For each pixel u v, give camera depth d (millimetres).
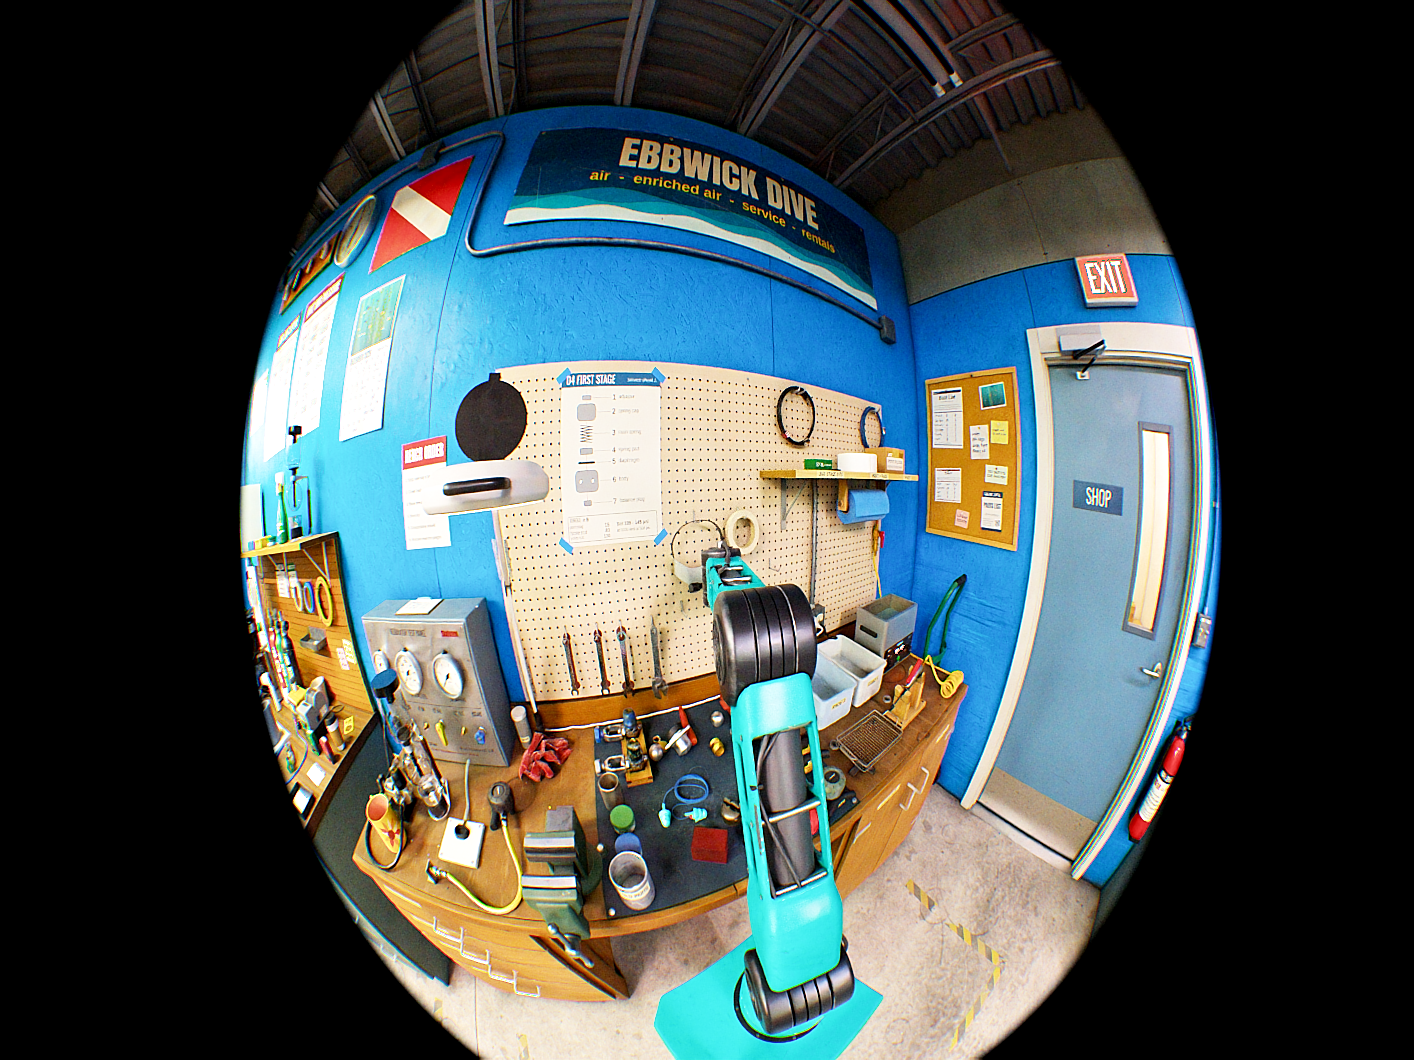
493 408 339
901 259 1284
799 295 991
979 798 899
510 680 677
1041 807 486
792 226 944
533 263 588
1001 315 797
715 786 619
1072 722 476
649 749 690
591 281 681
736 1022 118
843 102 681
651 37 377
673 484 836
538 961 184
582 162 569
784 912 151
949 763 1118
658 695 824
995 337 861
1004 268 697
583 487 726
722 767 679
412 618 395
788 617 261
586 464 723
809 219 977
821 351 1056
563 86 471
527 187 503
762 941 139
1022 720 773
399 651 362
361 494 361
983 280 834
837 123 824
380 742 324
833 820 493
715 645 287
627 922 275
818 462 866
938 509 1321
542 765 549
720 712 841
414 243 320
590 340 709
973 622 1107
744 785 248
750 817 202
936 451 1306
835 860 573
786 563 1036
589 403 709
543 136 467
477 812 352
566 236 617
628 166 646
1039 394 688
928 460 1357
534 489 276
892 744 654
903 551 1424
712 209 799
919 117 475
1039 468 739
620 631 778
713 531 904
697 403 842
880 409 1201
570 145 529
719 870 406
